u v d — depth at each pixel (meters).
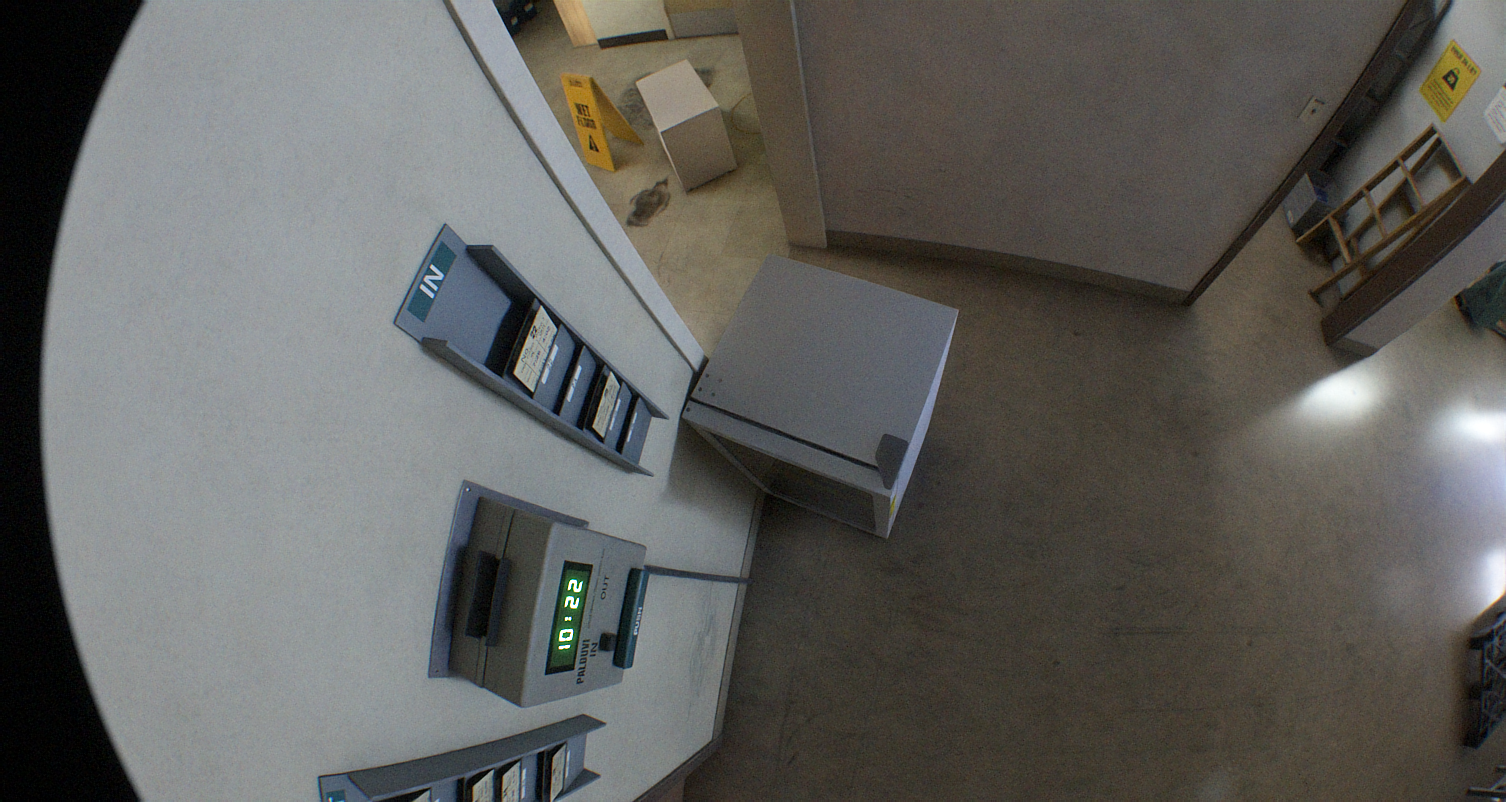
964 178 1.749
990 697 1.593
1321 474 1.836
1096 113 1.349
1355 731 1.370
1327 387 1.992
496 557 0.459
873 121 1.563
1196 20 0.941
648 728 0.978
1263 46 0.921
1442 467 1.804
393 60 0.241
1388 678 1.437
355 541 0.299
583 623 0.533
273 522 0.203
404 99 0.273
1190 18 0.942
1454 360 2.060
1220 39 0.964
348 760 0.225
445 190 0.366
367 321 0.304
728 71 2.798
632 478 0.883
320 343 0.253
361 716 0.263
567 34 3.252
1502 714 1.025
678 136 2.083
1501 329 2.185
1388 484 1.796
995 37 1.183
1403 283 1.471
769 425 1.053
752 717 1.571
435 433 0.412
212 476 0.140
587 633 0.542
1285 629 1.603
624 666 0.603
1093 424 1.943
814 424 1.053
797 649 1.663
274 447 0.208
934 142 1.611
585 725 0.662
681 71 2.188
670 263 2.238
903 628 1.689
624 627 0.621
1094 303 2.140
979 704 1.585
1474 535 1.630
